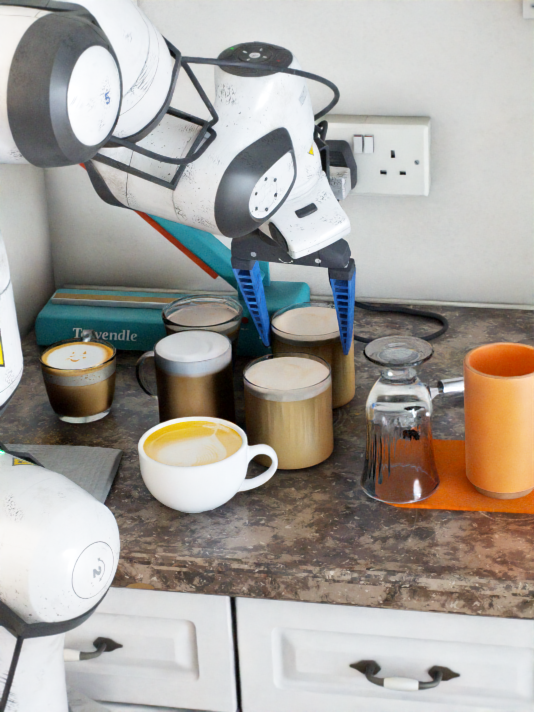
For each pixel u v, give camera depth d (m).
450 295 2.134
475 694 1.671
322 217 1.679
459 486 1.738
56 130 1.199
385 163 2.037
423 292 2.139
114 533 1.297
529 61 1.991
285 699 1.712
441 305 2.131
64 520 1.262
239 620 1.683
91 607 1.303
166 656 1.720
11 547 1.258
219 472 1.680
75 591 1.268
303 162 1.672
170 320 1.937
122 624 1.718
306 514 1.711
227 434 1.733
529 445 1.680
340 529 1.683
